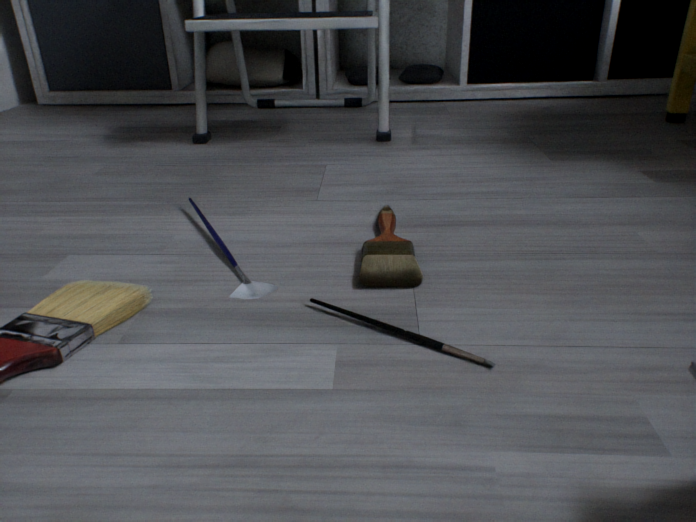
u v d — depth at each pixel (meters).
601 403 0.445
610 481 0.377
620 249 0.692
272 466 0.394
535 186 0.909
